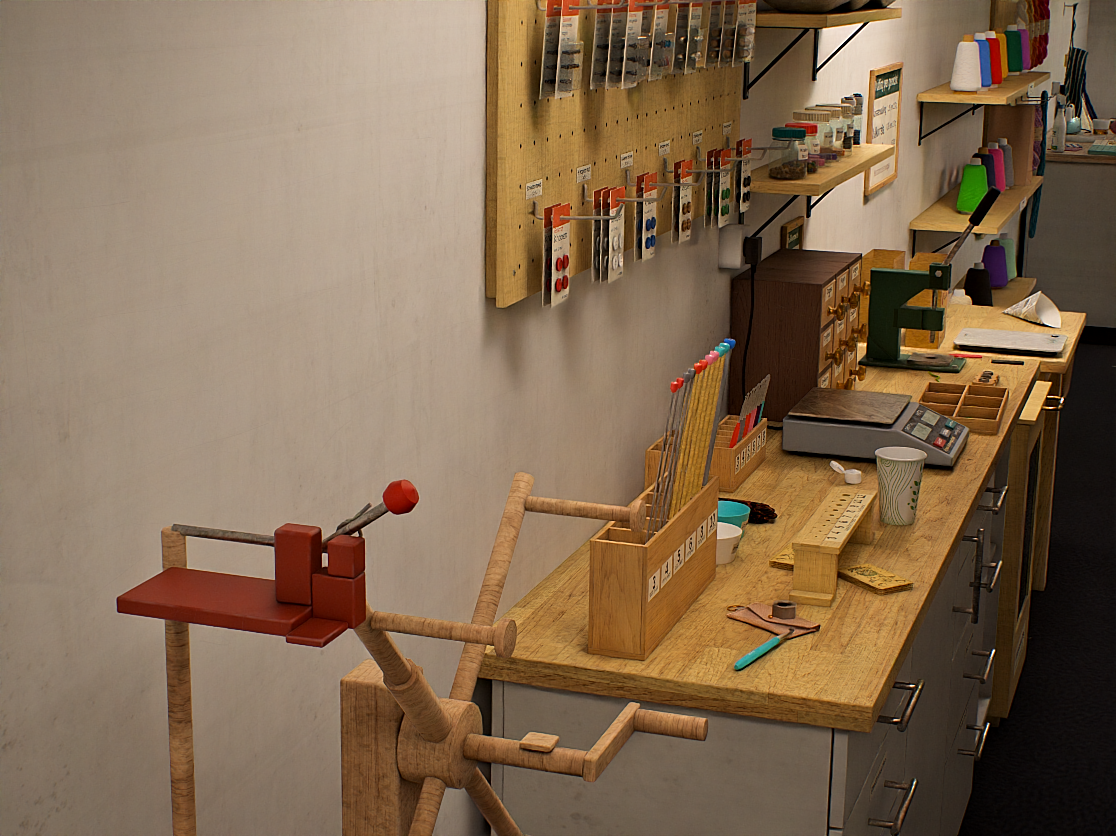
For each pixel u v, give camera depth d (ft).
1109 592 17.908
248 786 6.130
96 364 5.054
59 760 5.055
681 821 7.797
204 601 4.232
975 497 10.308
